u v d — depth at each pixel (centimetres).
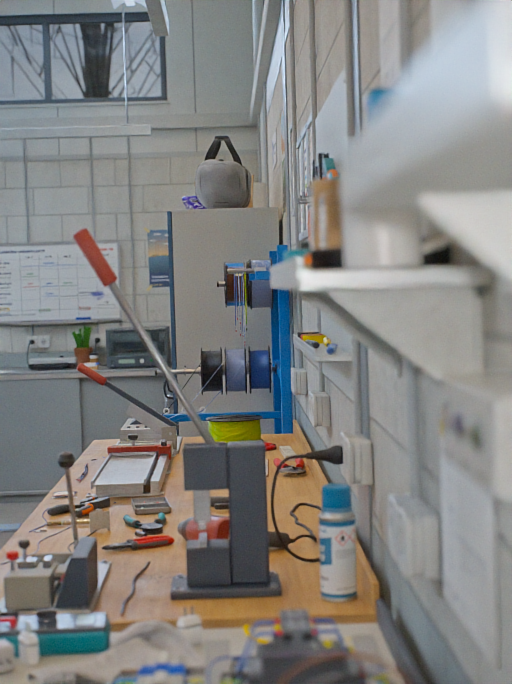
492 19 30.0
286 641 141.0
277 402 525.2
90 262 213.0
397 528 156.6
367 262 116.4
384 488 204.8
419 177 49.5
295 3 399.1
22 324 867.8
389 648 178.1
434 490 154.0
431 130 39.3
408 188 55.4
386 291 122.0
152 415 397.2
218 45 861.4
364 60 214.3
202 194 547.0
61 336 868.9
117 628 199.0
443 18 136.2
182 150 864.4
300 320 410.1
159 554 247.7
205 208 576.1
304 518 280.9
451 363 122.5
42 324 868.2
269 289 450.9
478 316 121.3
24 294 863.4
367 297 122.0
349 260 118.1
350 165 64.5
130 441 396.1
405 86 44.5
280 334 443.7
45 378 809.6
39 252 862.2
